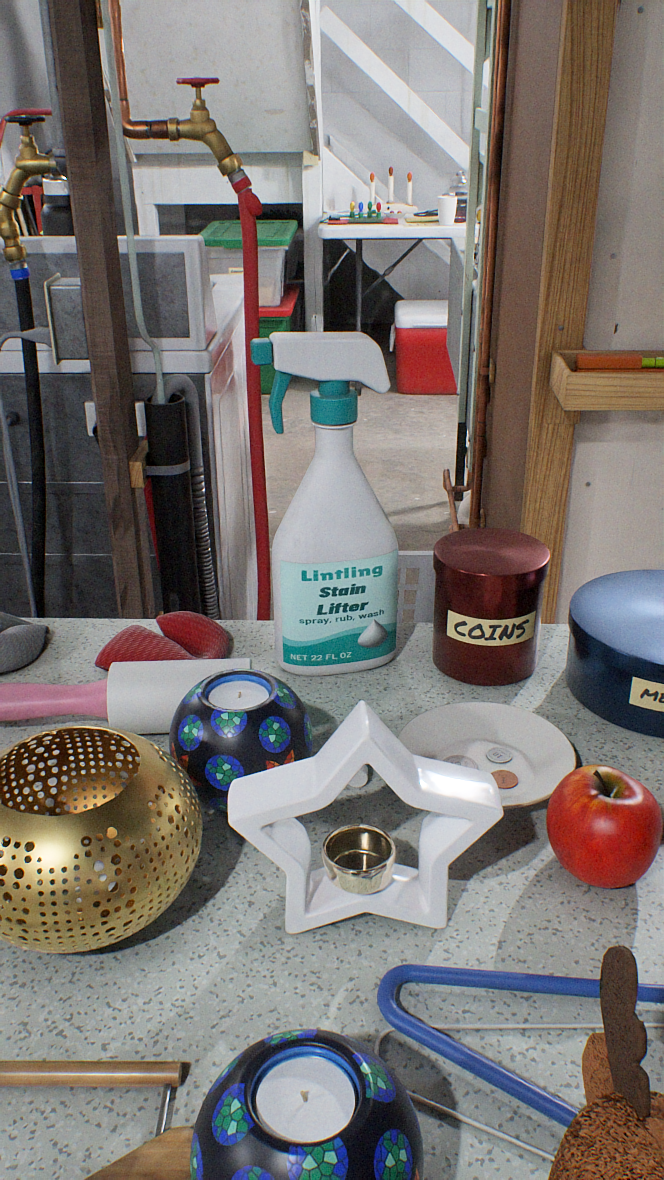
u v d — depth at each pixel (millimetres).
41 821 513
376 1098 386
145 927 574
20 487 1812
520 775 680
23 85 5025
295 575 766
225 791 620
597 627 746
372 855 584
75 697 727
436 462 3870
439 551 783
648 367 1426
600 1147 316
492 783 553
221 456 1838
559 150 1338
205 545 1663
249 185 1399
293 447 4046
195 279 1638
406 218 4507
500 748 705
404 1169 379
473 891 596
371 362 718
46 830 510
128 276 1639
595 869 573
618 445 1553
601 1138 318
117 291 1426
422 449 4005
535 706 767
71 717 762
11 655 815
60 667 827
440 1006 523
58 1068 480
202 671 722
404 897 567
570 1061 493
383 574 780
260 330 4549
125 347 1475
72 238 1632
